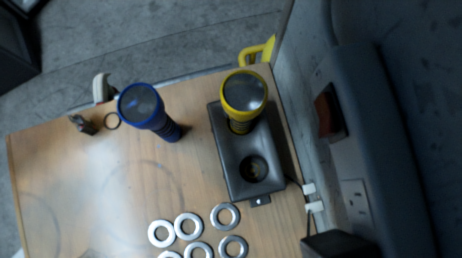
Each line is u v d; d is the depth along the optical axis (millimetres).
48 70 1388
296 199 415
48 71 1388
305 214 412
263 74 437
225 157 376
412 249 137
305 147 373
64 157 424
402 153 143
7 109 1366
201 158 422
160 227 411
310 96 300
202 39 1397
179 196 416
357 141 149
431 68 117
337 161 185
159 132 348
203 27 1406
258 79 263
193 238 405
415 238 138
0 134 1350
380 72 149
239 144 378
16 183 419
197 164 421
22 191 418
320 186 348
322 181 335
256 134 379
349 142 159
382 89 147
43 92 1374
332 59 153
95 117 431
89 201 416
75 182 419
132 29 1409
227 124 383
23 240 409
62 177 420
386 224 140
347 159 168
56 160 423
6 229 1291
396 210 140
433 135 127
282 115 429
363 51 150
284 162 421
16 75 1293
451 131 115
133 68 1383
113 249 407
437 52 111
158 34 1403
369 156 144
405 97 142
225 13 1415
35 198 416
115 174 420
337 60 150
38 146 426
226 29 1403
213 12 1416
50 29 1418
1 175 1324
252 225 411
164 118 317
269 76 436
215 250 407
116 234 410
